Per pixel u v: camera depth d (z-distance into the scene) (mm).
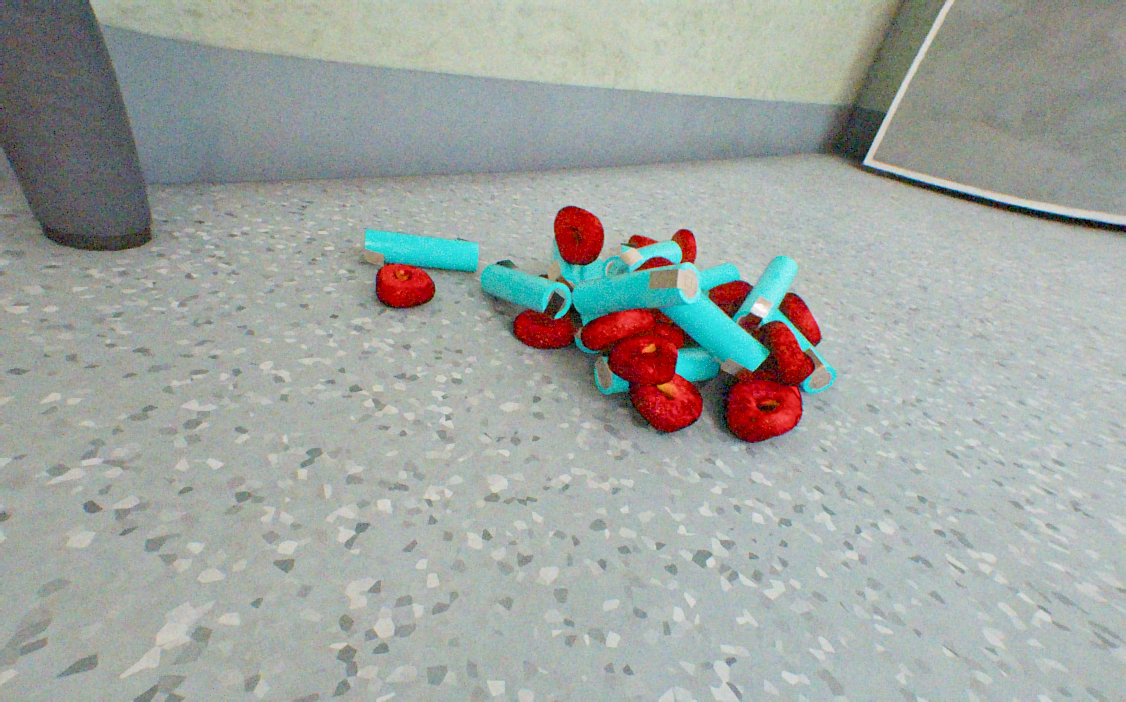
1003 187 888
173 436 203
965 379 370
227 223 350
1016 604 217
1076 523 266
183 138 374
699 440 260
